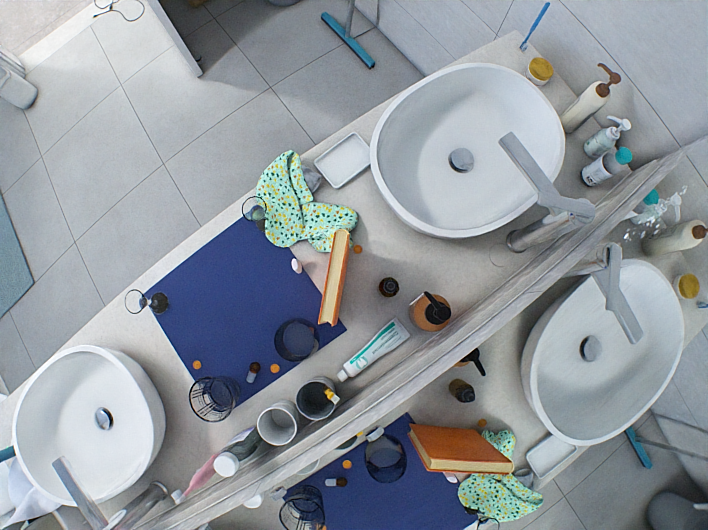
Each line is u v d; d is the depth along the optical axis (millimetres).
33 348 1626
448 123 844
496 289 827
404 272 835
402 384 714
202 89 1732
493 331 638
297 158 812
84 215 1684
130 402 796
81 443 786
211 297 833
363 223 846
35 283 1657
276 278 835
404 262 837
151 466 800
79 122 1735
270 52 1744
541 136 789
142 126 1720
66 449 774
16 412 686
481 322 724
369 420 641
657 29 639
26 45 1798
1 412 814
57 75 1771
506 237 839
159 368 822
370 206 849
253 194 855
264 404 813
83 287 1651
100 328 832
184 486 796
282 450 729
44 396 751
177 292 835
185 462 801
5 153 1732
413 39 1559
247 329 826
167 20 1289
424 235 842
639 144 875
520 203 745
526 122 813
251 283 835
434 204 826
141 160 1703
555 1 806
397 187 825
